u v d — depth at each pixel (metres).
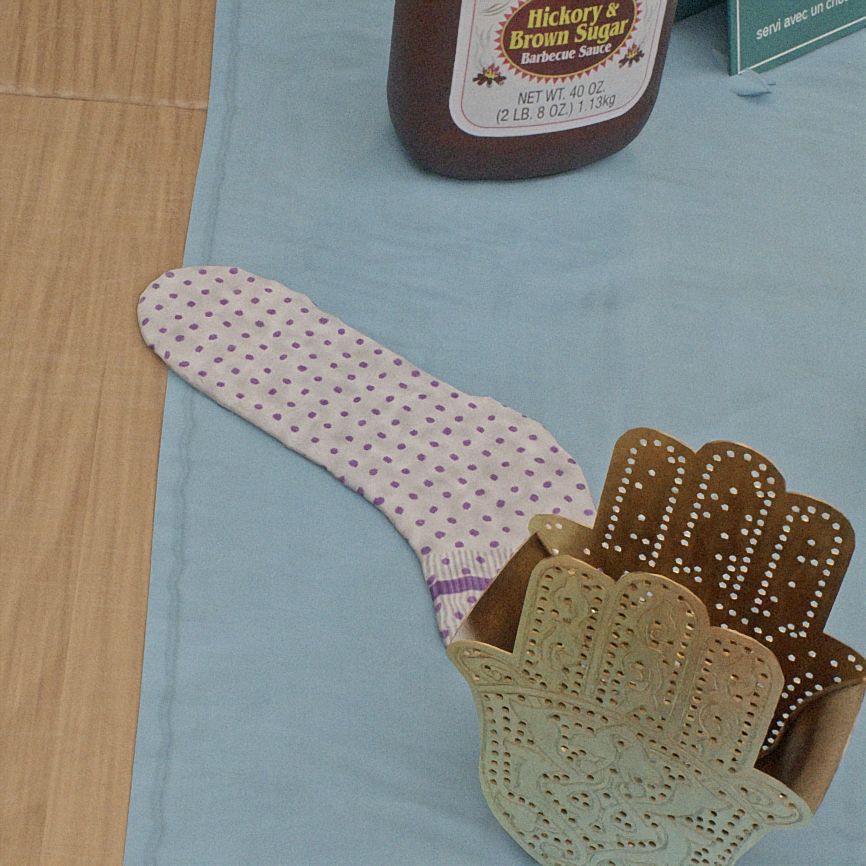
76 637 0.738
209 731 0.714
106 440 0.799
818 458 0.815
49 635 0.737
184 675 0.729
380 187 0.898
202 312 0.836
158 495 0.781
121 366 0.824
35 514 0.773
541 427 0.809
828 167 0.930
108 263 0.862
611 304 0.862
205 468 0.791
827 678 0.648
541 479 0.788
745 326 0.856
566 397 0.828
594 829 0.655
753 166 0.927
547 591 0.599
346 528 0.777
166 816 0.692
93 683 0.725
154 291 0.844
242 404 0.807
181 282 0.847
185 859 0.682
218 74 0.945
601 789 0.642
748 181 0.916
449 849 0.690
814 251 0.893
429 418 0.808
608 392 0.831
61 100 0.927
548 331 0.851
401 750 0.714
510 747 0.650
